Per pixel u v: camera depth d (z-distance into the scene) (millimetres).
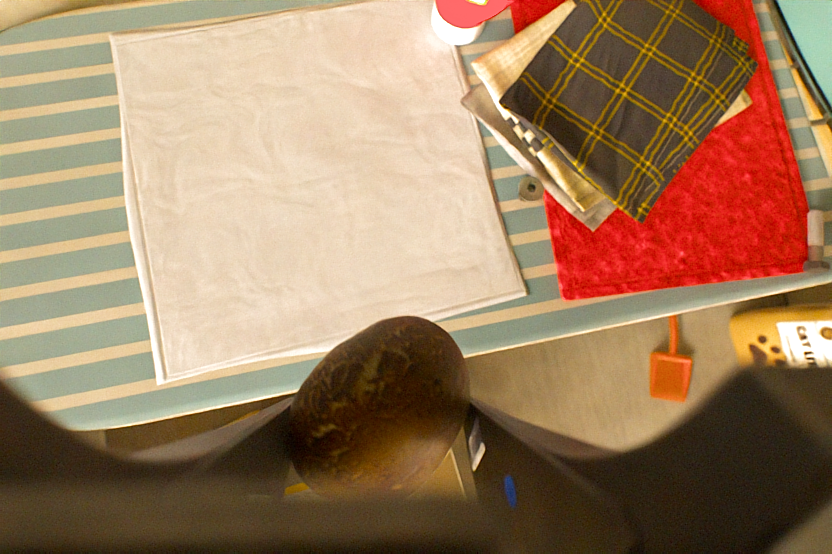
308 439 112
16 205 330
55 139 340
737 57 374
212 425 1133
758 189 363
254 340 323
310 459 112
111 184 337
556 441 87
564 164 346
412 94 363
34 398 308
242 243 334
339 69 363
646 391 1211
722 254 351
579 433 1182
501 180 355
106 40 356
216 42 360
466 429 142
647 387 1213
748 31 387
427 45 371
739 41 382
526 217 351
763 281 354
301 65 361
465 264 341
